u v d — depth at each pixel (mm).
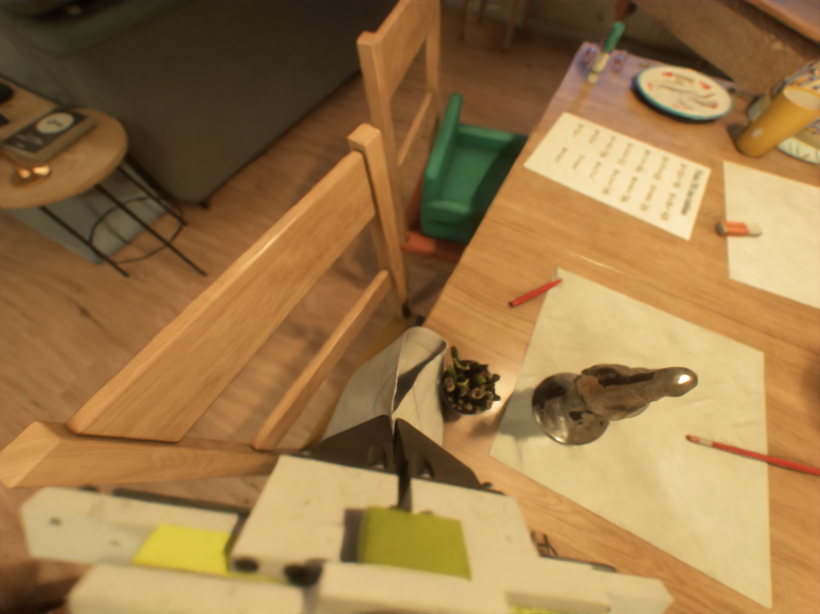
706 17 999
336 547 77
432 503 98
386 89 475
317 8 1427
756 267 443
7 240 1306
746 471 319
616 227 470
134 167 1261
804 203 509
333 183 299
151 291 1219
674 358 373
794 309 413
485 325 385
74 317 1157
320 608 61
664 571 279
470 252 437
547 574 86
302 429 1007
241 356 288
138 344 1118
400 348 252
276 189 1500
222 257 1306
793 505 307
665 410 343
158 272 1260
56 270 1247
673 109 593
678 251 452
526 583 82
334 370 1101
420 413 222
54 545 79
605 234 462
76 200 1109
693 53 2072
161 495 90
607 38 593
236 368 289
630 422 337
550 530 290
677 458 322
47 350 1096
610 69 688
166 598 60
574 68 684
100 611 58
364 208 365
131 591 60
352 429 137
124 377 205
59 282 1223
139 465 233
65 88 983
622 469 315
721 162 551
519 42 2282
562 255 441
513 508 105
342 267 1305
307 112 1669
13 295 1189
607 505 300
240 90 1275
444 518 82
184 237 1347
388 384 201
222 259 1301
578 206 487
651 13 1158
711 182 525
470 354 367
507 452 319
